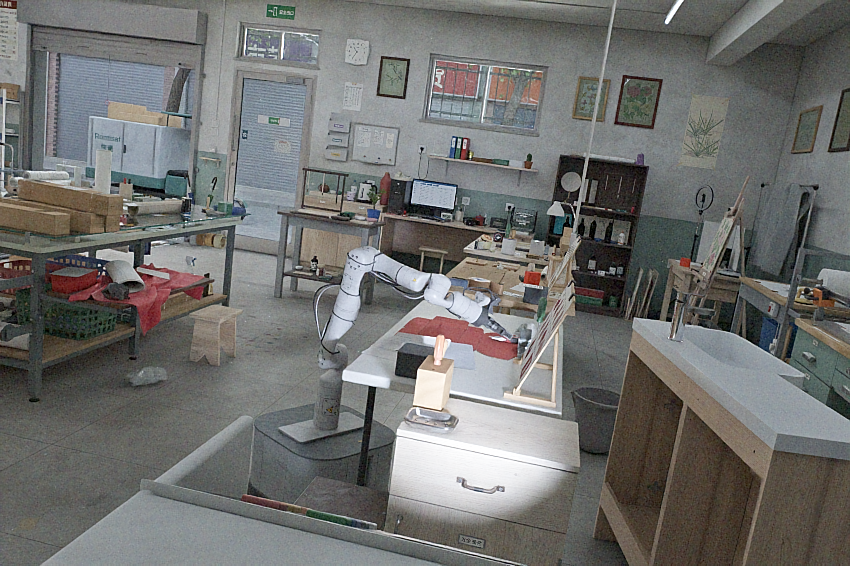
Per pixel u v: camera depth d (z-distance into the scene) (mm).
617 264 7475
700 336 2562
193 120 8099
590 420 3513
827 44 6194
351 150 7870
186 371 3972
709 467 2040
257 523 375
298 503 1822
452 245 7699
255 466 2641
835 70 5889
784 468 1523
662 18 6480
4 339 3070
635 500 2708
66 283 3174
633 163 7135
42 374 3637
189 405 3497
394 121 7721
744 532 2051
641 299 7272
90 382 3618
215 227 4670
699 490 2054
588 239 7266
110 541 341
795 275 3714
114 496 2570
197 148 8224
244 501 407
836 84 5811
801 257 3694
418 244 7774
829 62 6066
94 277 3366
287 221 5986
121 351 4158
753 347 2377
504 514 1615
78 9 7999
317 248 7659
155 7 7812
